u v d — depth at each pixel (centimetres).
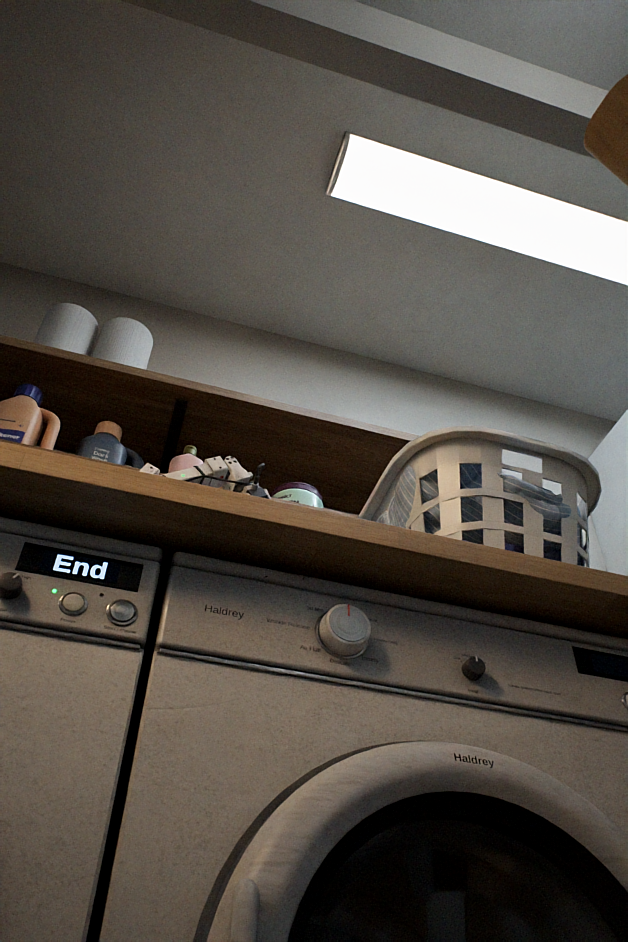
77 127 206.3
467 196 212.2
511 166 212.1
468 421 252.0
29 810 71.5
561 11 185.0
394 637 96.1
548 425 264.0
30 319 222.4
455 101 175.1
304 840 72.0
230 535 95.1
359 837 75.8
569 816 82.0
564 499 121.0
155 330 235.7
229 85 198.1
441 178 209.4
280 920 67.3
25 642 82.2
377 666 92.6
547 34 188.6
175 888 70.8
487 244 229.0
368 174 207.9
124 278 239.1
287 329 251.8
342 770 78.6
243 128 205.8
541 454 124.8
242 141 208.3
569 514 119.6
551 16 185.8
